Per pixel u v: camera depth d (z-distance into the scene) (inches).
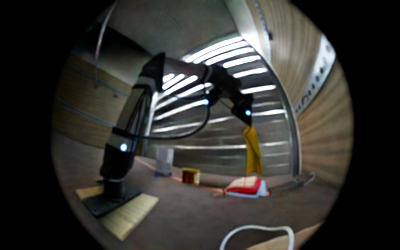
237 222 4.50
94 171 6.08
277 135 17.93
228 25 32.74
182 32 41.02
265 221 3.37
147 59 54.67
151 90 7.77
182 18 28.39
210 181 18.95
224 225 4.39
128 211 3.47
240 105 10.49
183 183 15.77
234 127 25.76
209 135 29.79
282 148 16.45
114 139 4.93
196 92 38.78
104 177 3.38
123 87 40.20
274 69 18.51
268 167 17.39
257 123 22.08
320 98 3.75
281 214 3.15
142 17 17.56
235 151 23.92
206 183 17.37
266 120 20.69
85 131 17.74
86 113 18.14
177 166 34.14
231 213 6.17
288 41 5.05
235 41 34.15
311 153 6.94
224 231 3.61
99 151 20.13
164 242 2.01
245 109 10.74
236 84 12.60
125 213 3.02
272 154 17.76
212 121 30.65
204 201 9.32
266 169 17.54
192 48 57.18
